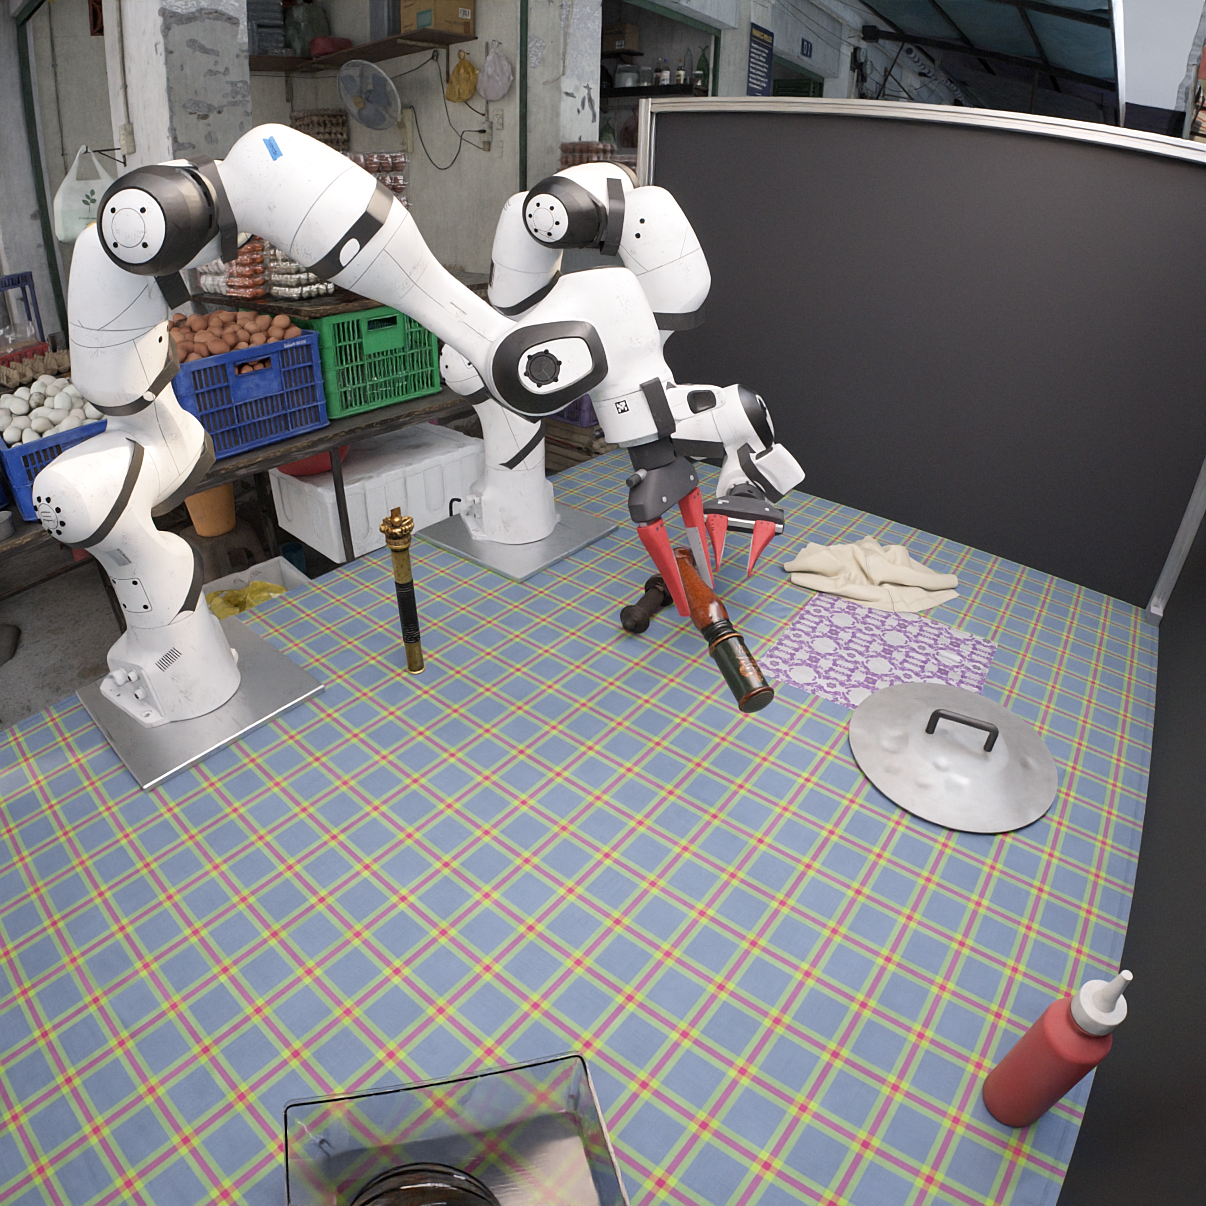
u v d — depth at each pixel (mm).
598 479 1658
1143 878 675
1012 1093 474
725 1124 512
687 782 855
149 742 850
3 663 2200
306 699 954
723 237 1480
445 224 4200
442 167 4013
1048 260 1102
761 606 1202
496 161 3767
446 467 2338
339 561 2158
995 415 1287
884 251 1284
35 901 637
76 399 1532
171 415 749
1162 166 908
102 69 3200
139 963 598
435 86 3764
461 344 757
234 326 1754
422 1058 554
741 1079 546
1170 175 906
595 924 683
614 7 4883
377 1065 545
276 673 989
